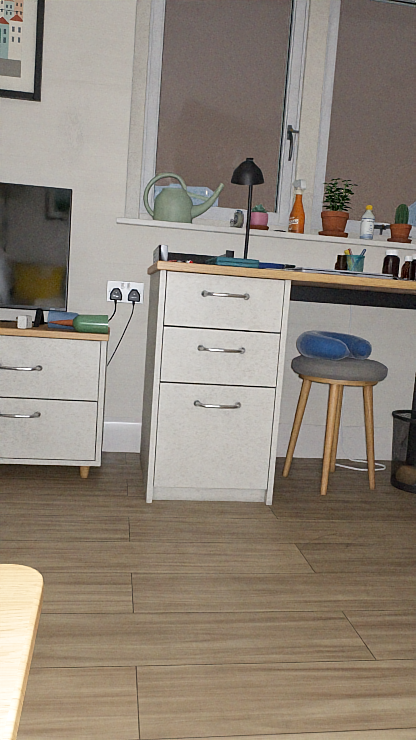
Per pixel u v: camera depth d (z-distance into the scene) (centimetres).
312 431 258.9
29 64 224.5
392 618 129.6
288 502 200.2
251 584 140.6
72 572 140.1
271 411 192.2
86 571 141.1
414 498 214.1
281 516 186.7
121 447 247.6
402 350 262.2
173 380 186.3
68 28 226.2
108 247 238.5
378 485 226.8
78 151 232.3
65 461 205.3
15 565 49.6
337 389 210.0
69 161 232.3
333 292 244.8
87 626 118.1
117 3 227.6
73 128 231.0
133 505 186.9
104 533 163.9
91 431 205.3
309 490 214.7
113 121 232.8
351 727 94.9
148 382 211.9
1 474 207.6
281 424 257.4
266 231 242.4
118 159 234.9
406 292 227.5
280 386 191.6
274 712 97.2
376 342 259.9
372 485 220.5
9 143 228.3
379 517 192.0
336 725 95.1
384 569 153.8
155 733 90.6
